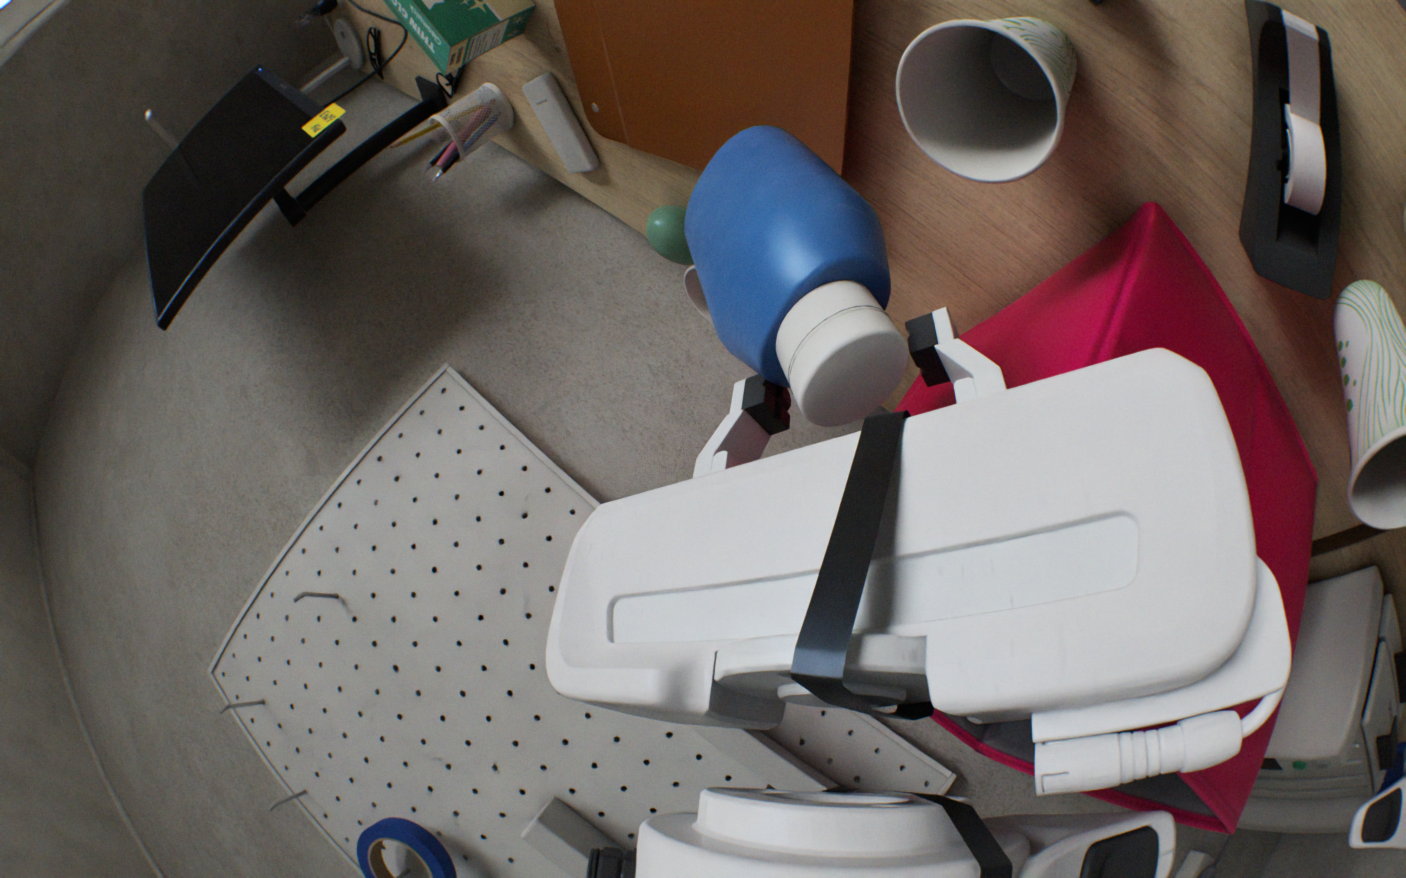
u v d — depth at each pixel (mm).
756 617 126
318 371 565
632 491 576
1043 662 81
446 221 662
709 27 303
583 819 433
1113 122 215
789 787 386
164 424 495
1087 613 80
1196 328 212
